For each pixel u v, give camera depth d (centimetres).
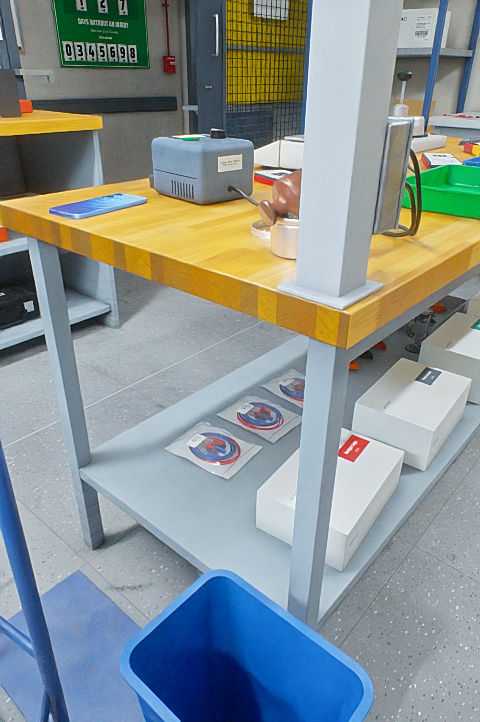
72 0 404.5
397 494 120.3
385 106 51.8
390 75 50.6
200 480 123.5
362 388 160.5
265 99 380.9
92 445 179.1
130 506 115.8
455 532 147.5
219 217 90.7
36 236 92.9
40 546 141.1
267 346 245.5
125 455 131.1
